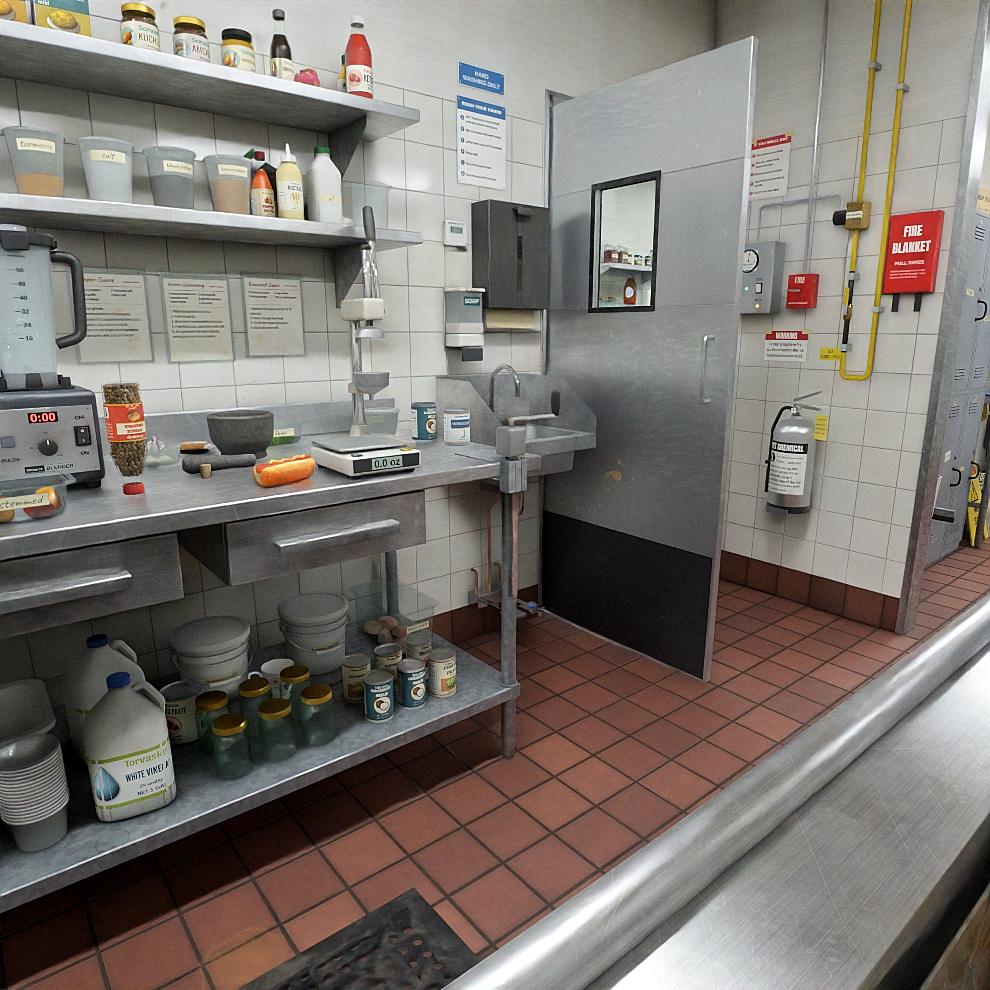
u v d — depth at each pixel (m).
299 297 2.070
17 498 1.128
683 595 2.400
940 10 2.366
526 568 2.906
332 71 2.008
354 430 1.901
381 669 1.796
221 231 1.728
